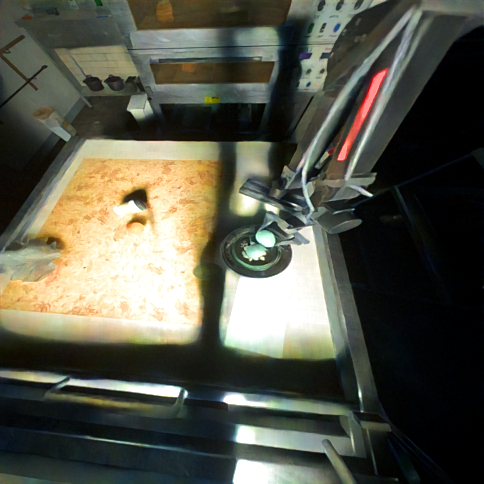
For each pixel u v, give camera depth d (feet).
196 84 4.267
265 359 1.229
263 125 5.581
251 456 1.006
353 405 1.058
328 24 3.126
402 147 5.911
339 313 1.327
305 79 4.065
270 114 5.169
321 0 2.851
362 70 0.483
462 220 2.481
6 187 4.672
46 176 2.061
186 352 1.267
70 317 1.404
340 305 1.325
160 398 1.504
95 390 1.551
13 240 1.737
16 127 5.511
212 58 3.592
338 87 0.705
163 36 3.380
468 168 5.392
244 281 1.469
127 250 1.643
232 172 2.033
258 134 5.980
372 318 3.700
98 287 1.500
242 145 2.233
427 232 2.628
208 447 1.041
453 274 2.346
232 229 1.699
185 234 1.693
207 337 1.303
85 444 1.041
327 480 0.941
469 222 2.421
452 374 3.242
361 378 1.124
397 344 3.480
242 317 1.348
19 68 5.461
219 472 0.970
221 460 0.990
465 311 3.686
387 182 5.242
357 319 1.272
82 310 1.422
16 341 1.344
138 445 1.033
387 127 0.633
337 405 1.058
